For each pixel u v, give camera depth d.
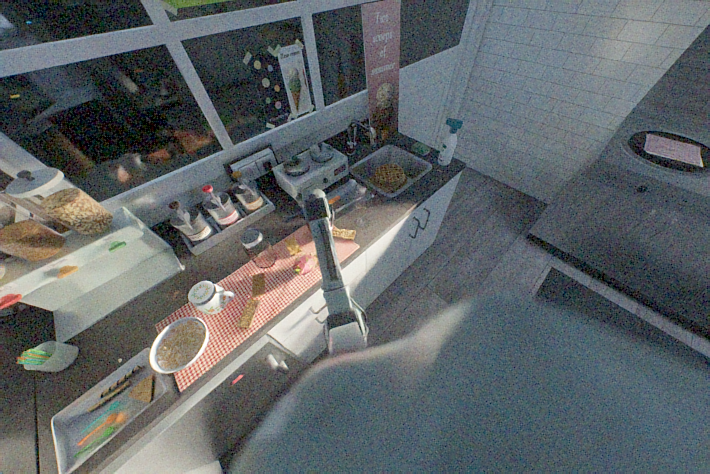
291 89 1.152
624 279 1.665
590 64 1.644
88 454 0.612
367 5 1.027
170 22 0.740
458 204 2.411
